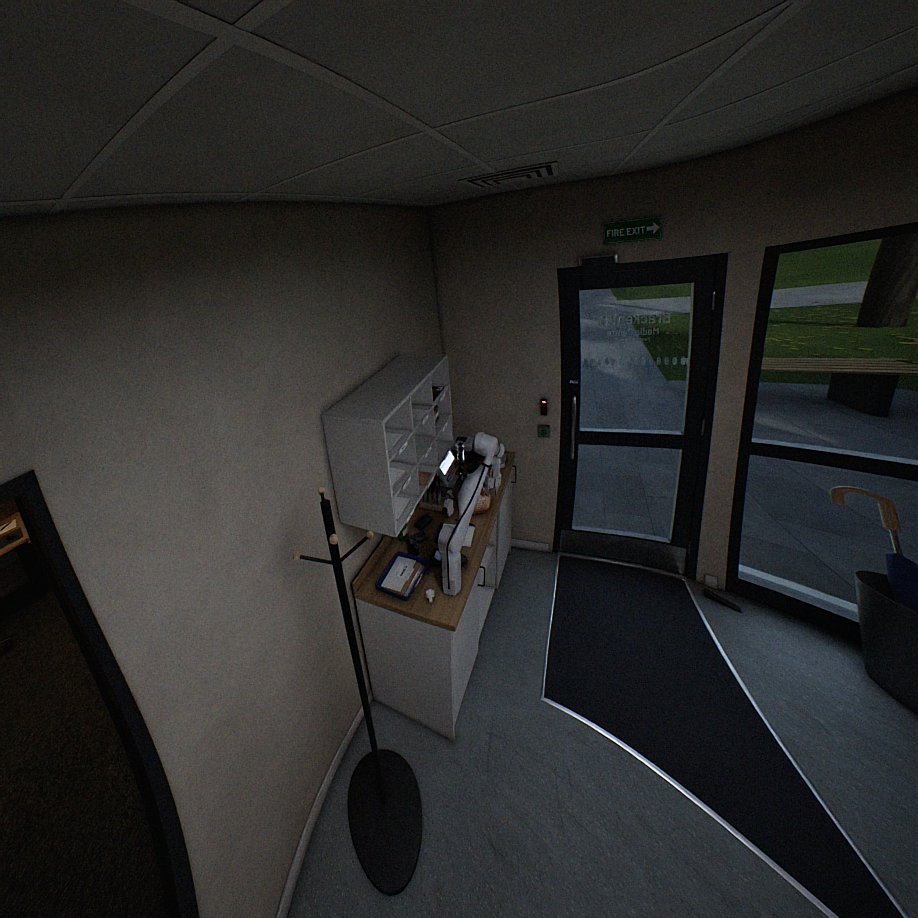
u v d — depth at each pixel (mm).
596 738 1540
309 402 1525
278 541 1350
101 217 844
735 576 1985
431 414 1883
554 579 2425
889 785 1503
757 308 1663
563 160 1342
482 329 2653
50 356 744
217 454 1140
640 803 1396
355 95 556
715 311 1756
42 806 1733
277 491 1357
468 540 1901
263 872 1207
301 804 1390
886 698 1689
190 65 371
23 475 676
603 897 1261
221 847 1053
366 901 1289
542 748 1536
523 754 1529
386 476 1460
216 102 484
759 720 1582
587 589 2245
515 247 2379
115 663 800
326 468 1611
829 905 1303
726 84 697
